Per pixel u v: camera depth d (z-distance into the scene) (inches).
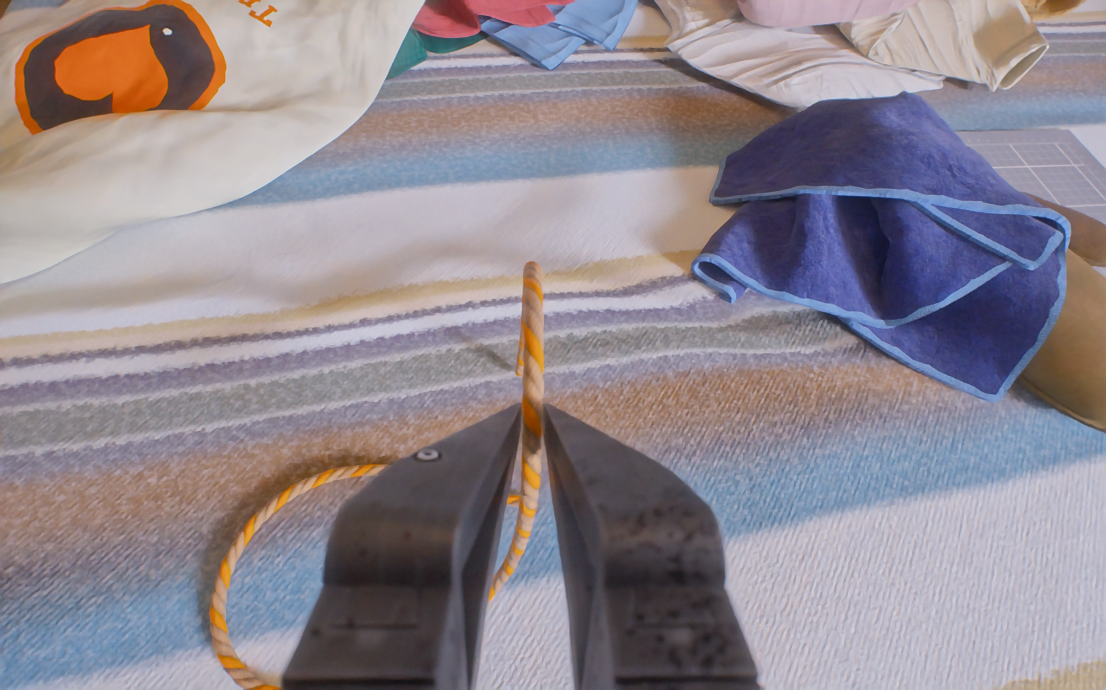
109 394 10.58
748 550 9.90
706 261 13.37
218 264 12.45
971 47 18.66
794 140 14.17
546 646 8.84
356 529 2.63
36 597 8.66
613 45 17.93
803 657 9.04
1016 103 18.48
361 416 10.71
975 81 17.94
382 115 15.67
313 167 14.34
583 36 17.88
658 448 10.83
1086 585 10.02
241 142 13.14
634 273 13.21
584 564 4.02
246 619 8.75
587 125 16.13
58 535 9.16
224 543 9.32
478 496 3.17
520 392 11.26
